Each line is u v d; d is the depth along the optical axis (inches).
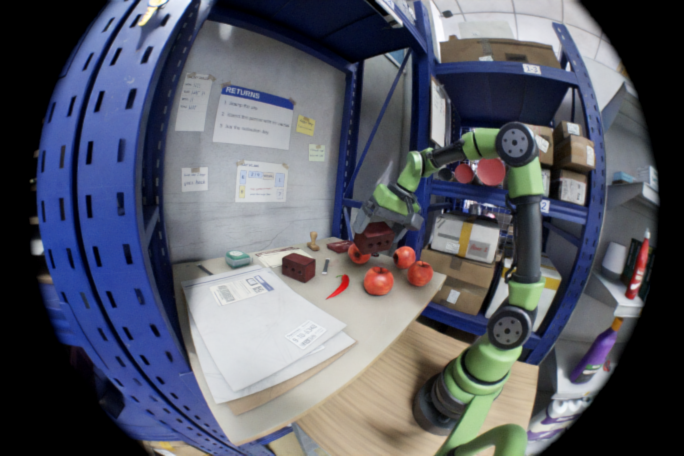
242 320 10.66
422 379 12.95
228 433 3.02
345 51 25.74
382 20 16.93
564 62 10.53
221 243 23.45
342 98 34.84
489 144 8.74
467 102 35.85
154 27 2.39
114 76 2.09
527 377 8.30
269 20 16.75
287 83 25.88
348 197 36.32
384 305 15.54
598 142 8.22
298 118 28.90
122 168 3.69
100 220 3.07
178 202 18.30
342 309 14.68
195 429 4.30
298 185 31.64
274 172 27.91
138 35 1.99
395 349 17.59
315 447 13.09
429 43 20.69
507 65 16.70
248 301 12.88
